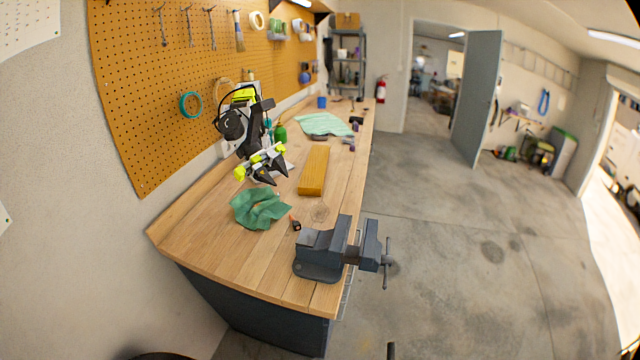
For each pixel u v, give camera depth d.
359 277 1.460
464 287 1.261
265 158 0.547
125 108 0.440
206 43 0.671
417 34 6.811
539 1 0.795
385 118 3.637
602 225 1.199
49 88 0.208
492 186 2.279
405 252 1.610
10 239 0.132
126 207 0.514
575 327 0.549
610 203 1.470
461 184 2.345
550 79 1.871
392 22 2.646
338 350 1.034
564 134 1.946
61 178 0.293
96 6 0.225
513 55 2.112
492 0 1.476
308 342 0.758
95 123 0.371
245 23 0.852
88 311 0.338
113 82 0.377
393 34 2.760
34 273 0.189
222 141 0.891
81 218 0.358
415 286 1.347
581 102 1.582
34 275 0.188
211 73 0.751
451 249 1.574
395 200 2.157
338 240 0.470
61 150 0.284
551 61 1.740
